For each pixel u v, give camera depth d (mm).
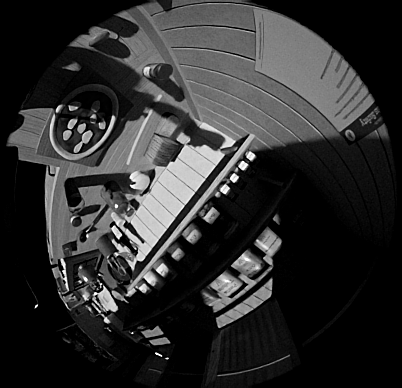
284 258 626
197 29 111
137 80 300
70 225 416
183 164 785
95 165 415
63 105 133
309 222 492
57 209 308
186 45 192
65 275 427
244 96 325
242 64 195
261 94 266
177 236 611
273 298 618
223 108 480
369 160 78
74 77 98
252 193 695
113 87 245
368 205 130
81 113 214
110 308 944
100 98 235
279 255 636
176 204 784
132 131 474
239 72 232
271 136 426
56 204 296
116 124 371
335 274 355
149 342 824
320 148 251
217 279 573
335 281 319
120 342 750
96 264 774
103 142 365
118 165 536
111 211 687
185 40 168
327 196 379
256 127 449
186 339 725
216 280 574
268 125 380
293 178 451
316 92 120
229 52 173
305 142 295
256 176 692
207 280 509
